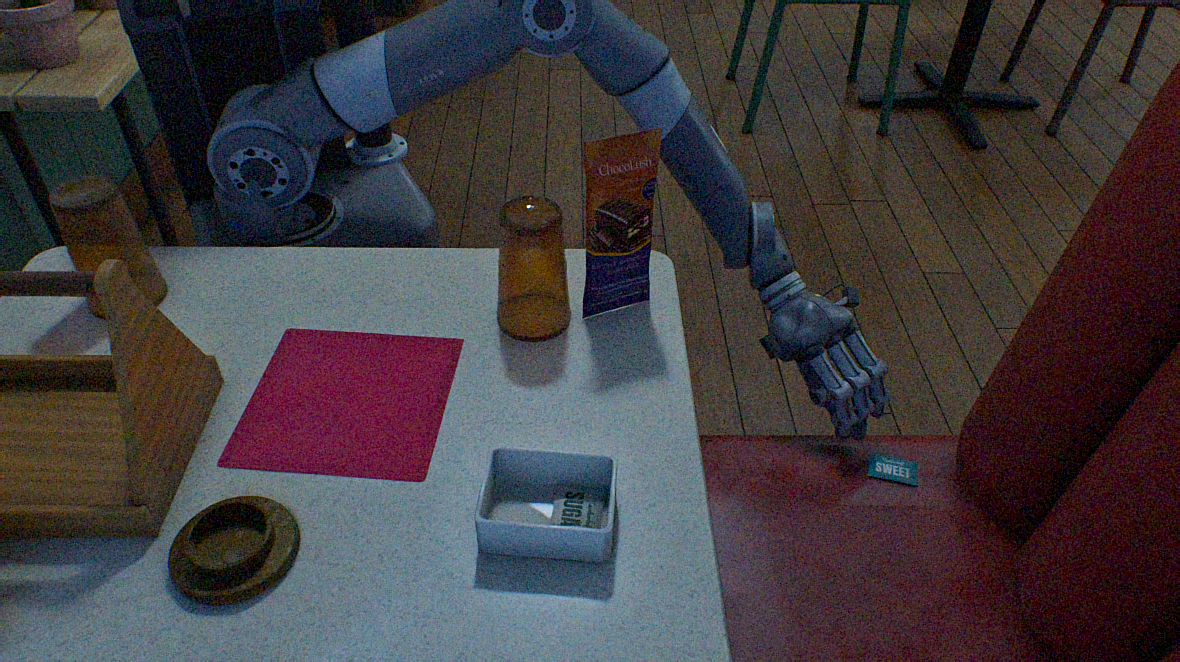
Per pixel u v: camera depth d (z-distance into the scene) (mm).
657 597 641
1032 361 965
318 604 631
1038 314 968
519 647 609
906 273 2188
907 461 1119
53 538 669
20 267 1800
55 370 778
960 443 1105
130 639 608
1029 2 3621
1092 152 2674
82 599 630
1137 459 797
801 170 2558
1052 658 919
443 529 682
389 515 691
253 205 1030
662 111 1007
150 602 629
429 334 856
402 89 975
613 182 777
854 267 2203
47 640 606
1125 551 807
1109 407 894
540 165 2549
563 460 694
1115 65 3162
